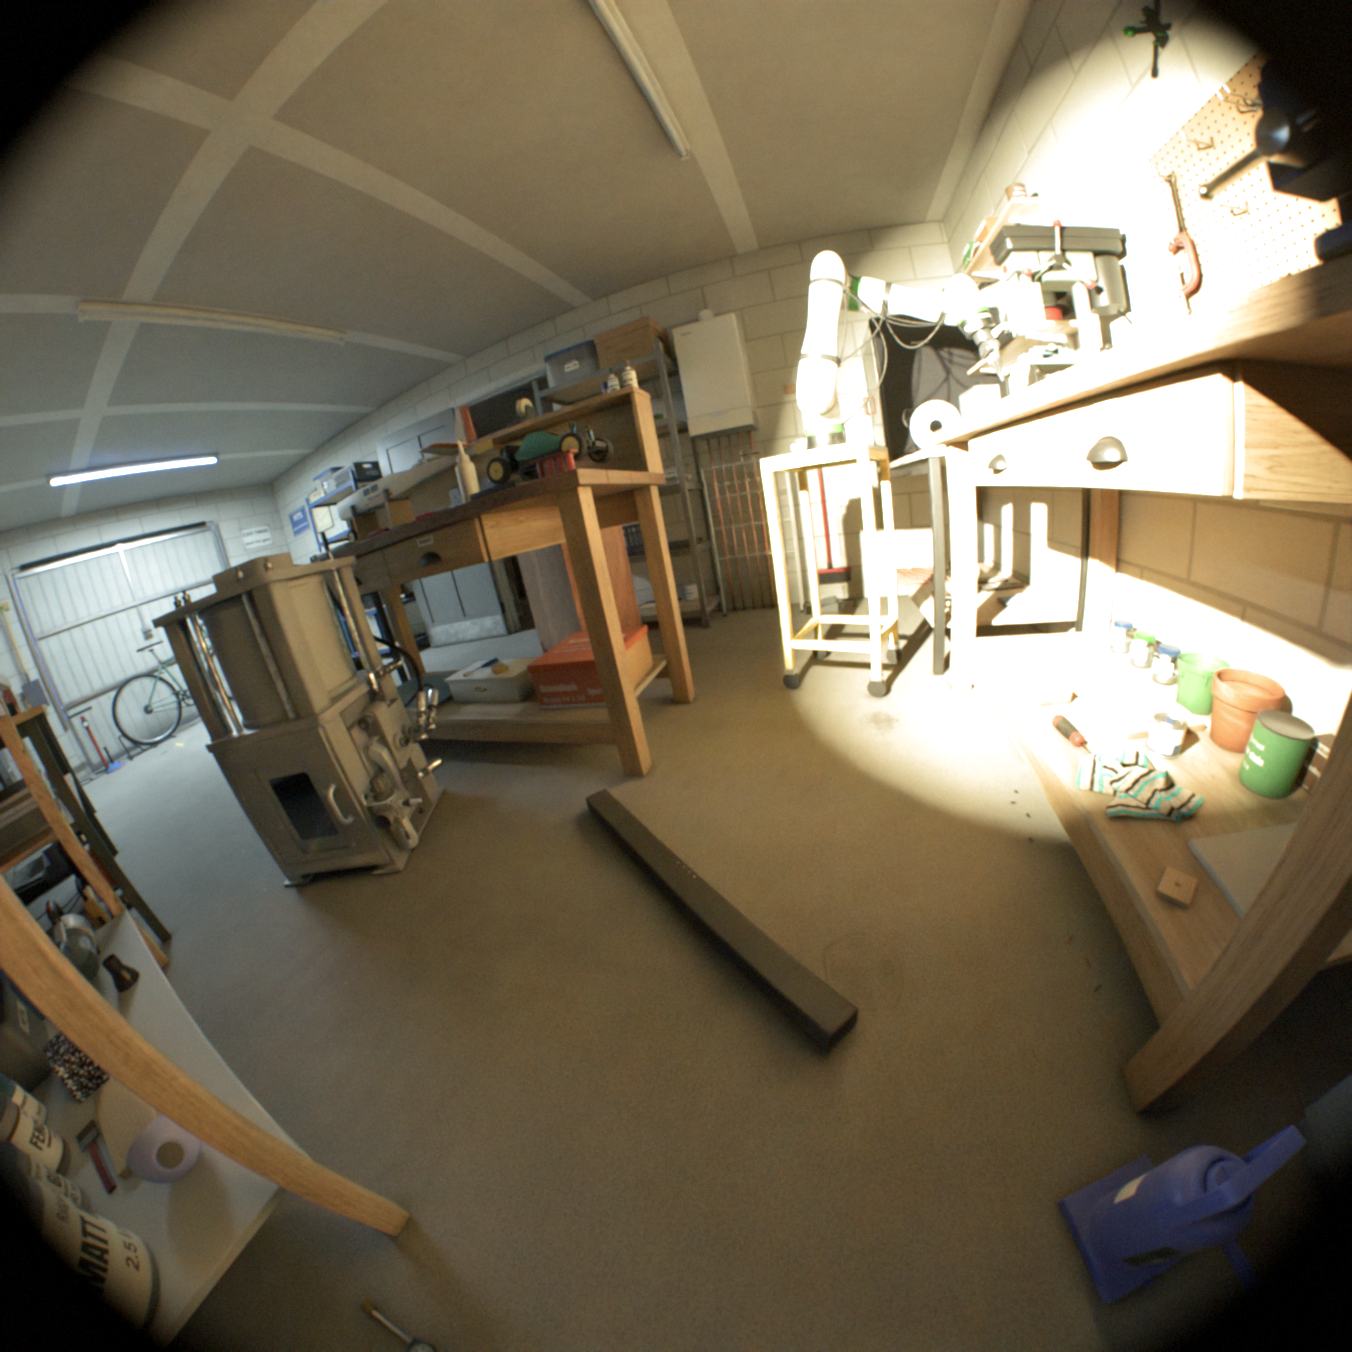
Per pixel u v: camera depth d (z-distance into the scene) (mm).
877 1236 288
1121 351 333
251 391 2184
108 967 425
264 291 1363
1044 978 526
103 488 2181
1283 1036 248
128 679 2615
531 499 1125
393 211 1251
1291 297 115
